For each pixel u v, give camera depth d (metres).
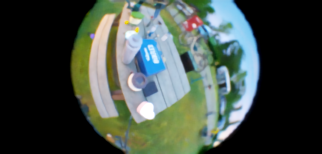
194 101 2.066
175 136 1.021
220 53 11.903
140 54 0.398
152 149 0.475
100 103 0.315
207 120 2.569
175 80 0.655
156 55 0.475
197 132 1.607
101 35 0.493
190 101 1.903
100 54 0.461
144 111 0.295
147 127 0.820
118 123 0.546
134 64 0.439
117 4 1.114
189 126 1.467
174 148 0.704
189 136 1.266
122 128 0.532
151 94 0.429
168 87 0.567
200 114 2.109
